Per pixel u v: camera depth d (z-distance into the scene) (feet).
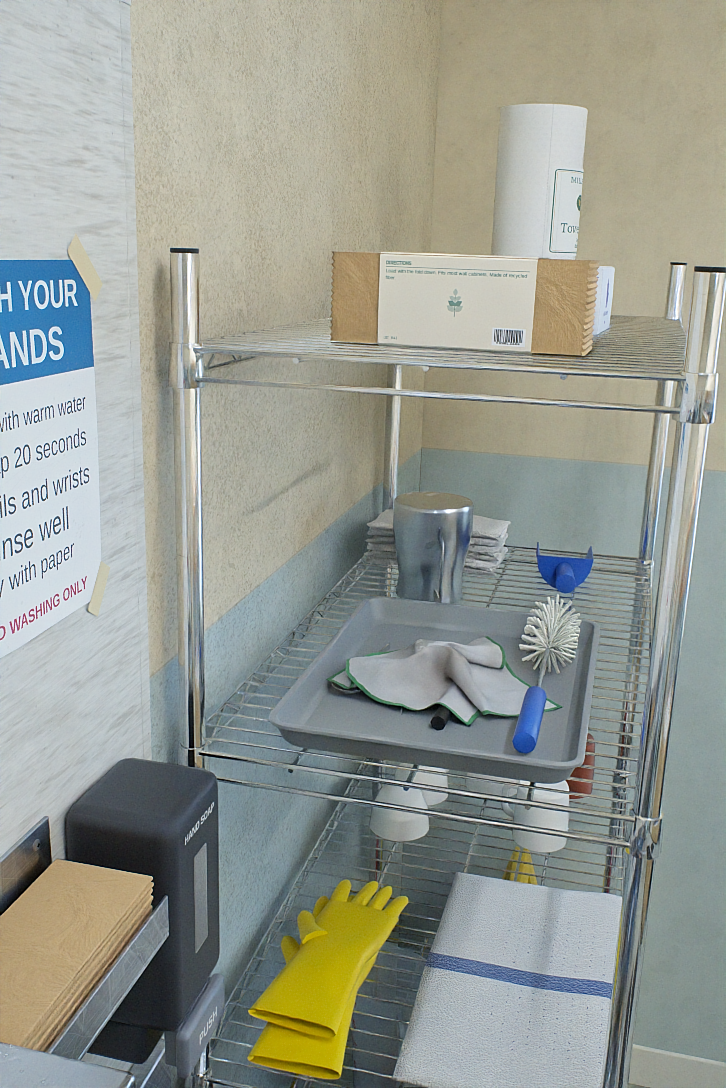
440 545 4.483
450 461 6.869
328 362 4.608
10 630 2.329
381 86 5.016
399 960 8.001
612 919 4.461
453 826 7.579
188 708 3.204
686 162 6.053
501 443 6.754
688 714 6.921
